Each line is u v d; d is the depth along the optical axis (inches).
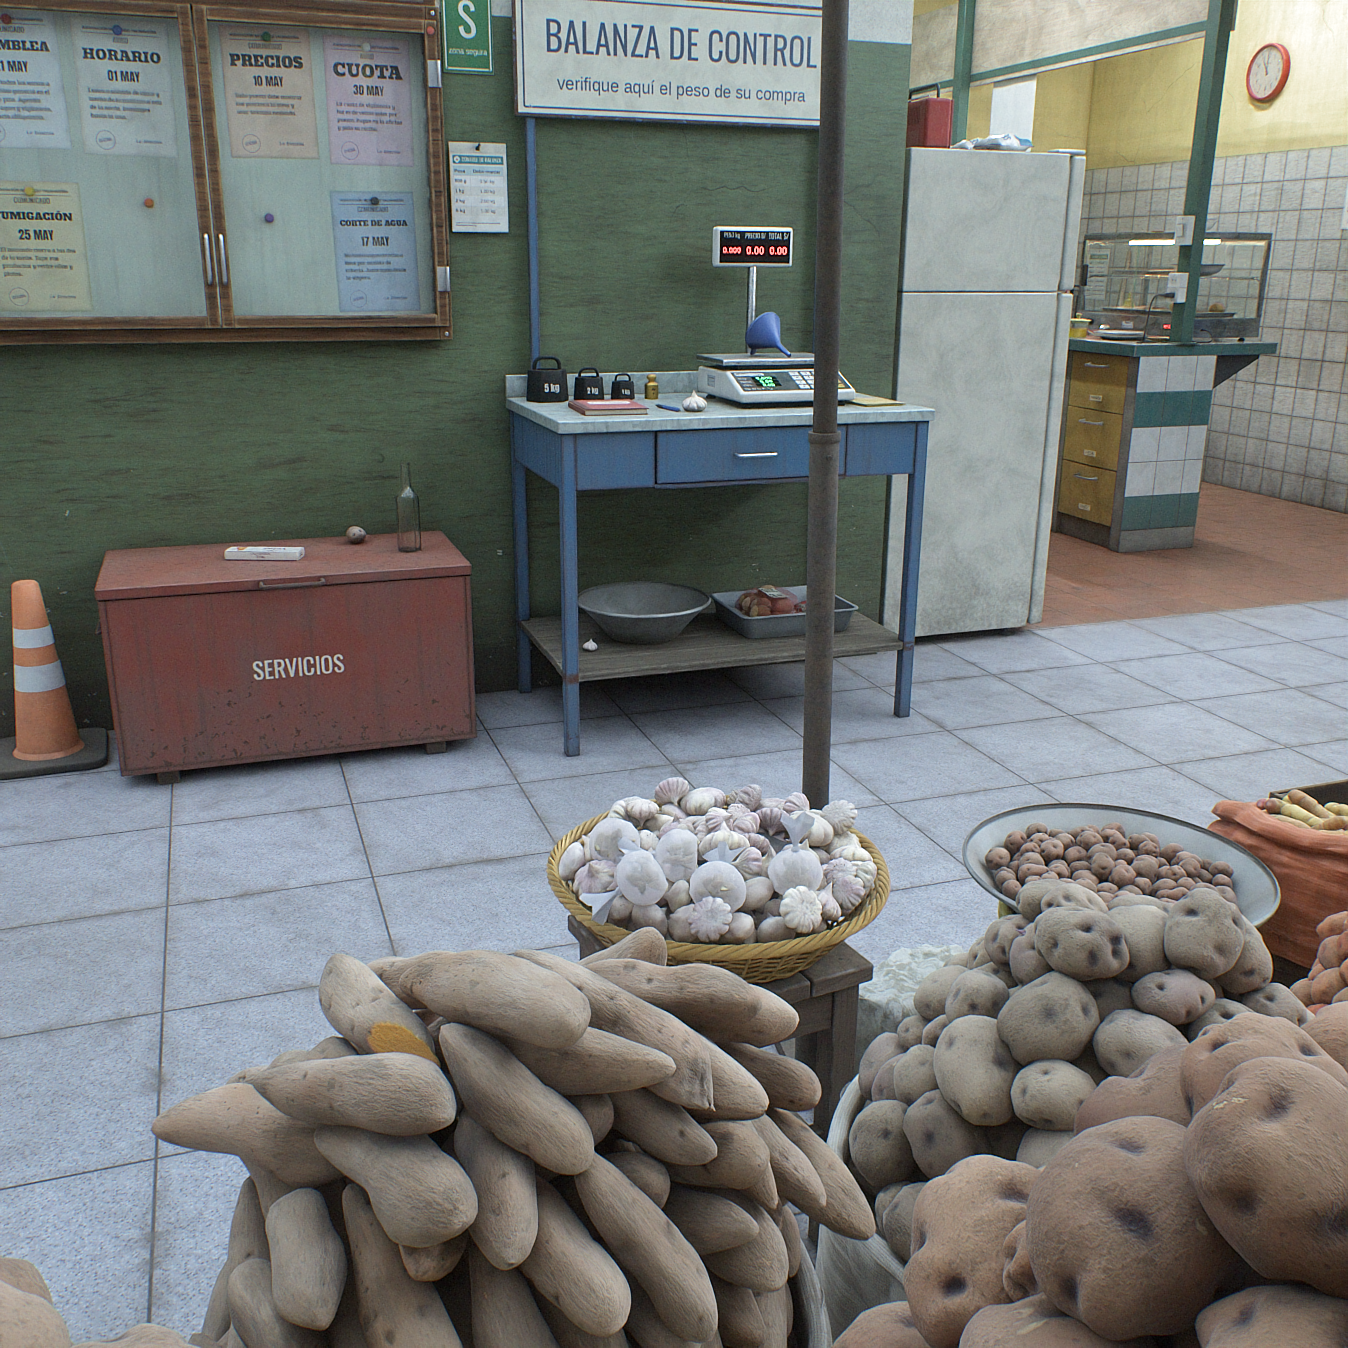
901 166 149.82
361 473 139.54
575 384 138.94
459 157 132.97
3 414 126.57
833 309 63.32
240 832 114.34
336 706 127.47
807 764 71.08
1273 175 273.91
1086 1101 19.49
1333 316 262.77
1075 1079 38.87
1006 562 171.75
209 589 120.05
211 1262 65.53
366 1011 35.56
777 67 140.03
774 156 144.55
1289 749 135.98
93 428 129.57
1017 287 160.60
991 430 165.22
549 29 131.31
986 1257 19.50
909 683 143.43
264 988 90.05
